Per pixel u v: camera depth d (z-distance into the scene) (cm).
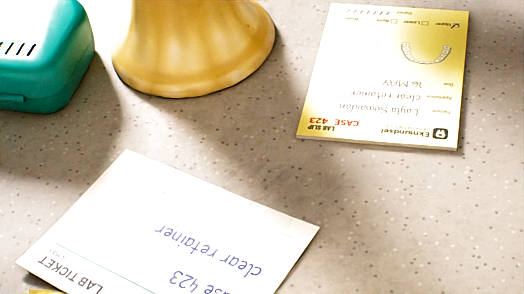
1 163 42.2
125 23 45.7
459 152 39.6
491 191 37.9
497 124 40.6
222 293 35.7
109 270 37.1
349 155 40.2
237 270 36.4
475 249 36.0
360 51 44.6
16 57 42.9
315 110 42.1
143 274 36.8
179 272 36.7
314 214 38.1
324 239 37.2
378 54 44.3
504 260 35.5
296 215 38.2
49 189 40.7
